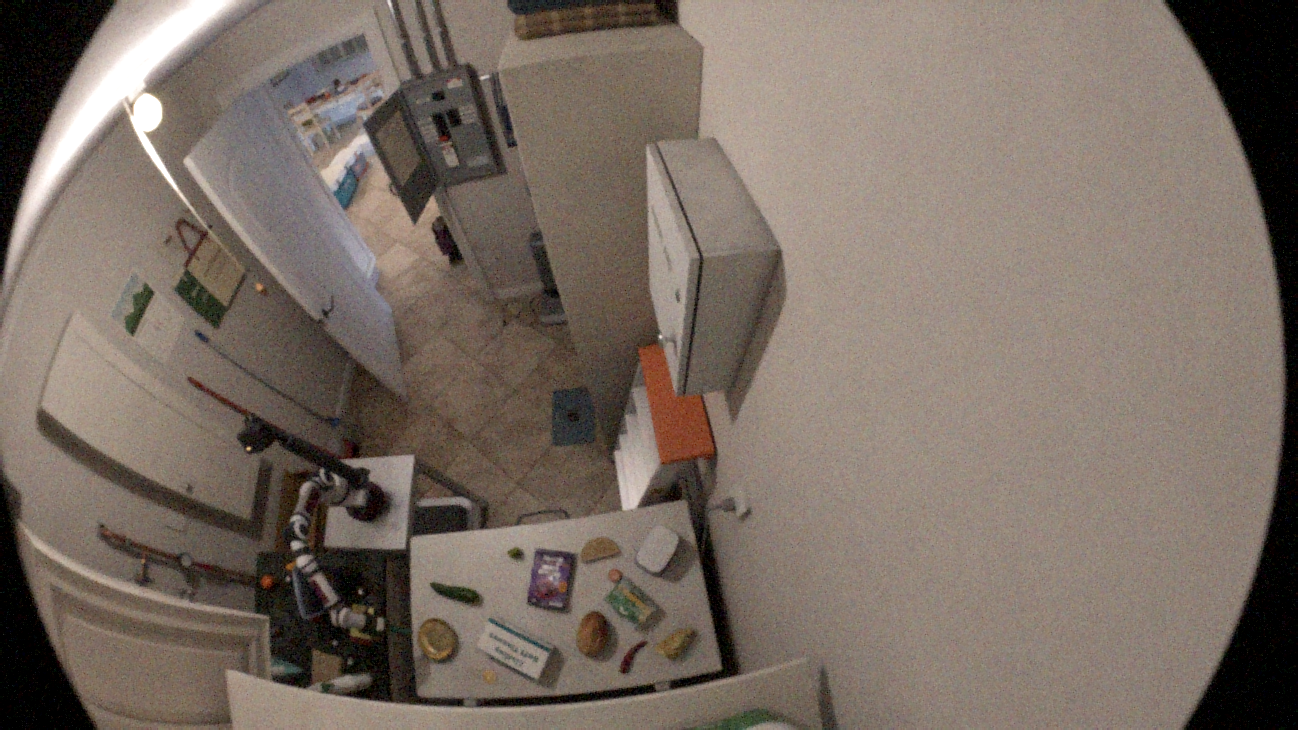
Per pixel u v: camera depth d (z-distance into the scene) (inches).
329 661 40.24
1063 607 5.65
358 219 148.44
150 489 35.72
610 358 57.30
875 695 14.28
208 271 51.91
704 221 21.10
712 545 55.62
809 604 22.25
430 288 123.11
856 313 14.40
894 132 9.86
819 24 11.26
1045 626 6.09
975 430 9.10
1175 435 3.19
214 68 38.21
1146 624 3.02
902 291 11.49
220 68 39.09
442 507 77.75
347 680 35.71
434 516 76.77
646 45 23.62
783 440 24.11
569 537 52.59
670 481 51.43
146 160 32.30
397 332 114.37
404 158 63.63
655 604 47.90
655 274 33.20
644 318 50.55
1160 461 3.54
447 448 94.91
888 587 13.79
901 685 12.34
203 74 37.56
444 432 97.12
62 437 17.49
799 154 15.85
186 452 42.25
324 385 92.91
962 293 8.94
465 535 52.75
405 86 57.22
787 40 13.70
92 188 20.12
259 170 54.05
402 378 103.84
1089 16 2.42
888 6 7.80
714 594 59.81
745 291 22.51
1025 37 4.34
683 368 29.21
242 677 17.43
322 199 94.98
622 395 67.92
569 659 44.52
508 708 19.18
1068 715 4.31
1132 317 4.12
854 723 16.02
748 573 36.82
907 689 11.89
